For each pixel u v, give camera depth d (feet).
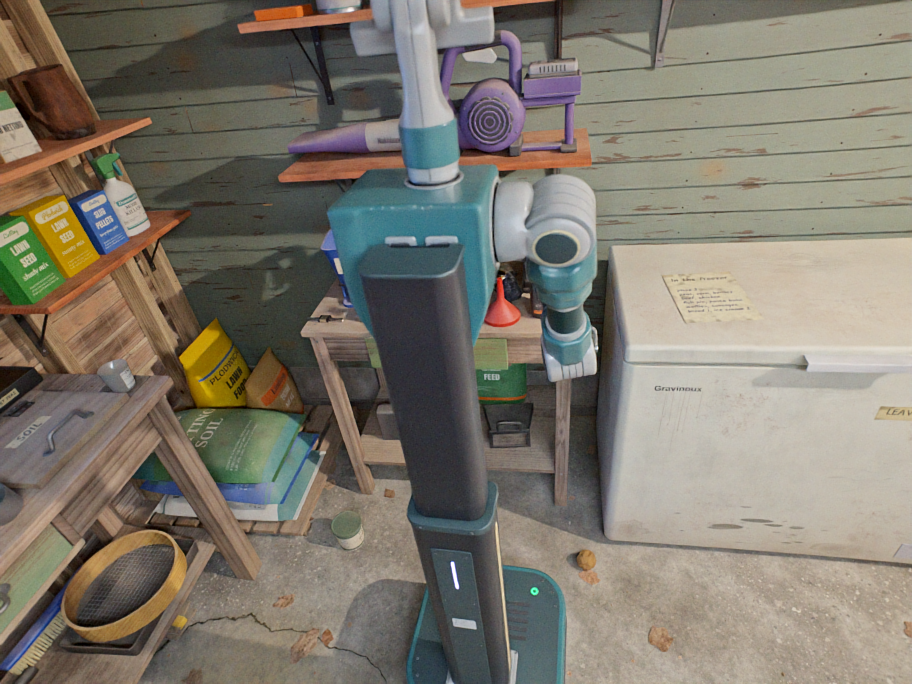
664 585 5.460
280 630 5.478
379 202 2.152
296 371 7.859
